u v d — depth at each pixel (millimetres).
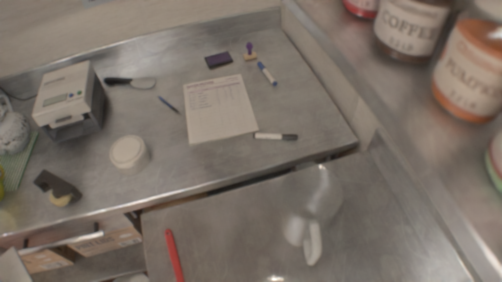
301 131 918
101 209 774
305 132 915
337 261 666
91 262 1323
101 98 1023
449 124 325
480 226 244
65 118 856
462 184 274
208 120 954
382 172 802
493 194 264
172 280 653
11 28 929
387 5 362
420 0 318
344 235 705
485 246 232
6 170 862
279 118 955
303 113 964
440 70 328
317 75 1135
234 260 681
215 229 733
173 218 754
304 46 1178
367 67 394
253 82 1068
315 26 471
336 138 895
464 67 285
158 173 843
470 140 309
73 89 875
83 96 850
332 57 446
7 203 786
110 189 814
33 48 1018
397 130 334
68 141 934
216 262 679
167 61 1175
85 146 917
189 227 738
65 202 757
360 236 700
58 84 898
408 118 334
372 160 839
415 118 333
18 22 924
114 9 1028
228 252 694
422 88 366
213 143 903
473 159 292
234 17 1192
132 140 850
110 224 874
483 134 313
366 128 882
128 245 1372
